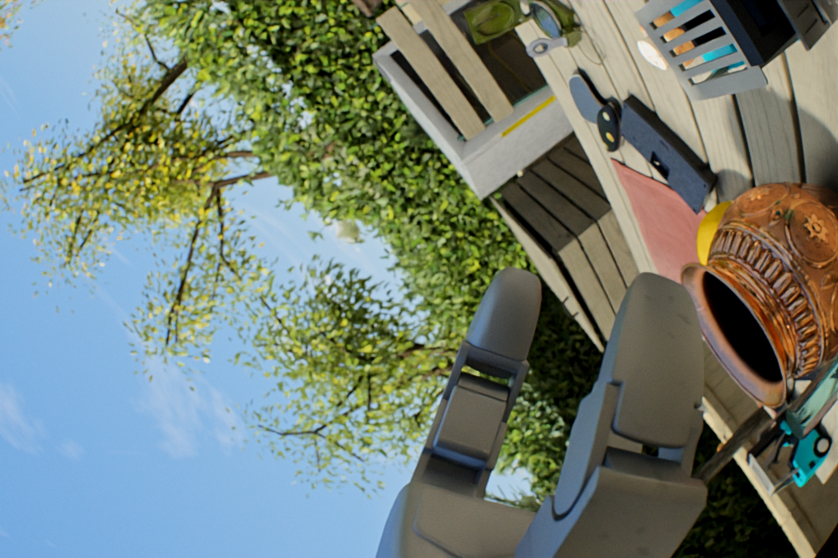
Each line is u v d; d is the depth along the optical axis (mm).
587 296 1922
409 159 2647
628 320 90
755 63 123
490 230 3045
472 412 153
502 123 1276
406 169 2647
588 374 2654
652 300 94
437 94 1134
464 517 120
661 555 63
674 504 63
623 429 77
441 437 147
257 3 2092
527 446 2513
